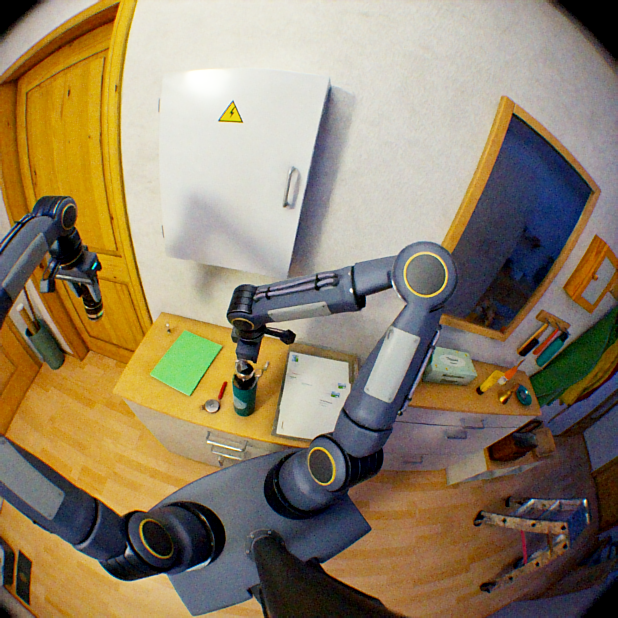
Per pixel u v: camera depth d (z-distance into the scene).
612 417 1.239
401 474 1.423
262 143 0.427
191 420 0.689
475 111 0.353
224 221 0.563
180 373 0.782
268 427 0.727
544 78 0.187
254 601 0.743
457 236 0.575
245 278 0.805
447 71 0.303
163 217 0.564
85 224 0.815
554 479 1.311
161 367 0.779
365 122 0.444
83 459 1.049
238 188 0.502
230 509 0.433
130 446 1.227
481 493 1.308
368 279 0.336
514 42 0.154
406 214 0.587
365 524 0.446
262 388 0.820
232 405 0.755
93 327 1.358
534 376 0.913
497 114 0.329
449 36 0.228
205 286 0.849
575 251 0.494
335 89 0.397
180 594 0.259
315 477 0.380
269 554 0.201
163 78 0.312
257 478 0.497
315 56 0.342
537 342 0.727
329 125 0.462
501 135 0.356
